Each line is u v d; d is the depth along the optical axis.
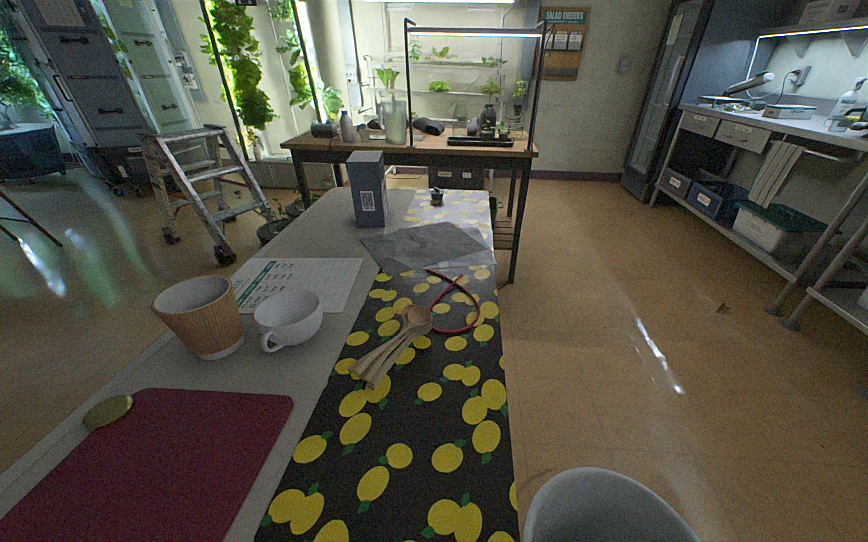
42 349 1.531
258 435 0.428
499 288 1.983
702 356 1.569
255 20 3.278
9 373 1.413
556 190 3.599
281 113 3.743
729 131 2.210
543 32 1.346
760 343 1.651
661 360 1.543
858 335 1.714
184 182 1.971
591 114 3.538
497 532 0.345
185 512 0.354
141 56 2.826
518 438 1.209
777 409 1.332
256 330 0.597
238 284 0.714
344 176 3.627
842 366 1.532
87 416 0.434
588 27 3.133
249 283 0.718
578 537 0.839
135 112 2.871
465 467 0.400
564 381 1.431
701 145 2.959
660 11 3.034
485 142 1.647
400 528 0.347
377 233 0.941
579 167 3.851
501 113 3.302
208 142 2.301
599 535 0.805
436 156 1.663
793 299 1.972
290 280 0.731
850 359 1.570
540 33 1.539
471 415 0.459
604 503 0.747
